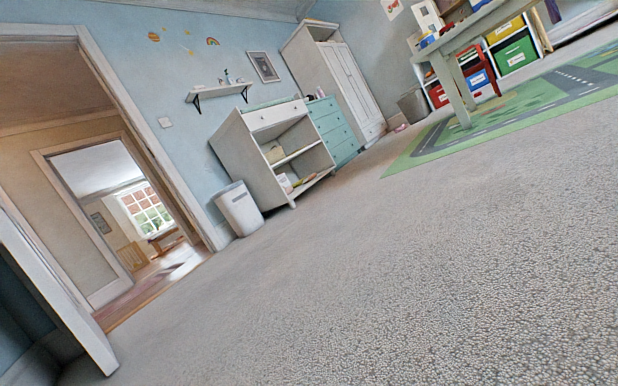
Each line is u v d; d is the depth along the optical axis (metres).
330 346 0.427
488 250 0.435
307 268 0.779
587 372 0.225
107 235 6.139
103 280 2.935
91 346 0.807
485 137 1.014
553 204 0.451
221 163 2.260
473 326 0.324
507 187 0.588
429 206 0.720
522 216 0.467
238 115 1.794
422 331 0.358
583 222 0.379
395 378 0.317
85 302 2.765
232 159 2.103
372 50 3.422
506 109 1.248
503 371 0.261
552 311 0.289
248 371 0.480
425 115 2.876
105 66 1.805
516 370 0.256
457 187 0.736
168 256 4.627
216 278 1.264
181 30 2.366
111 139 3.410
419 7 2.490
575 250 0.344
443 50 1.218
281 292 0.721
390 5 3.059
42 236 2.690
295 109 2.229
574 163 0.531
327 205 1.442
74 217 2.914
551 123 0.794
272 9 3.354
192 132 2.151
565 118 0.771
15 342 1.053
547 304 0.299
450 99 1.289
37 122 2.894
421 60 1.348
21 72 2.232
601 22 2.149
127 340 1.096
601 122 0.627
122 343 1.095
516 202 0.516
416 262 0.514
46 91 2.590
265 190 2.017
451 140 1.268
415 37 2.790
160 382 0.616
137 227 6.738
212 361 0.580
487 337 0.302
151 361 0.759
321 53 2.967
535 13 2.171
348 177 1.953
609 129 0.577
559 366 0.240
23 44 1.576
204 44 2.507
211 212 2.068
